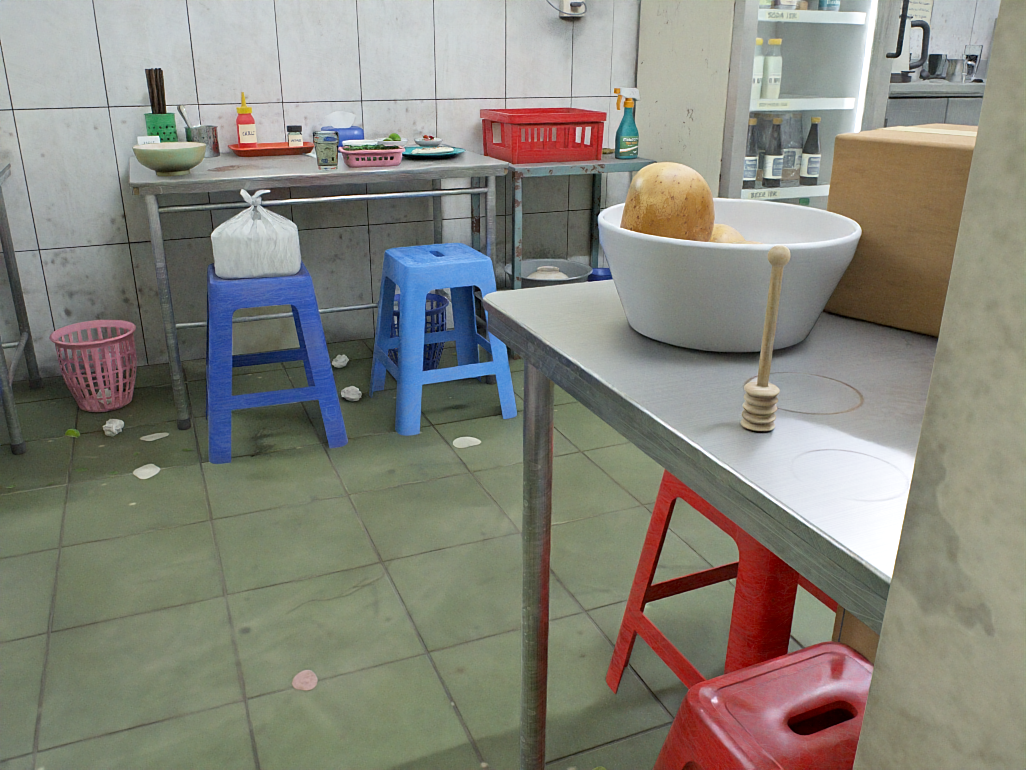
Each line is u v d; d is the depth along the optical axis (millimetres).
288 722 1297
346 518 1868
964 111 2999
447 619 1538
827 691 871
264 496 1957
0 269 2503
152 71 2372
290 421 2353
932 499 227
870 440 501
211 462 2113
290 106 2666
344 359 2736
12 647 1453
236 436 2260
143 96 2498
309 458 2140
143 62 2468
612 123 3113
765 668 904
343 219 2851
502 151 2739
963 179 633
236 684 1375
